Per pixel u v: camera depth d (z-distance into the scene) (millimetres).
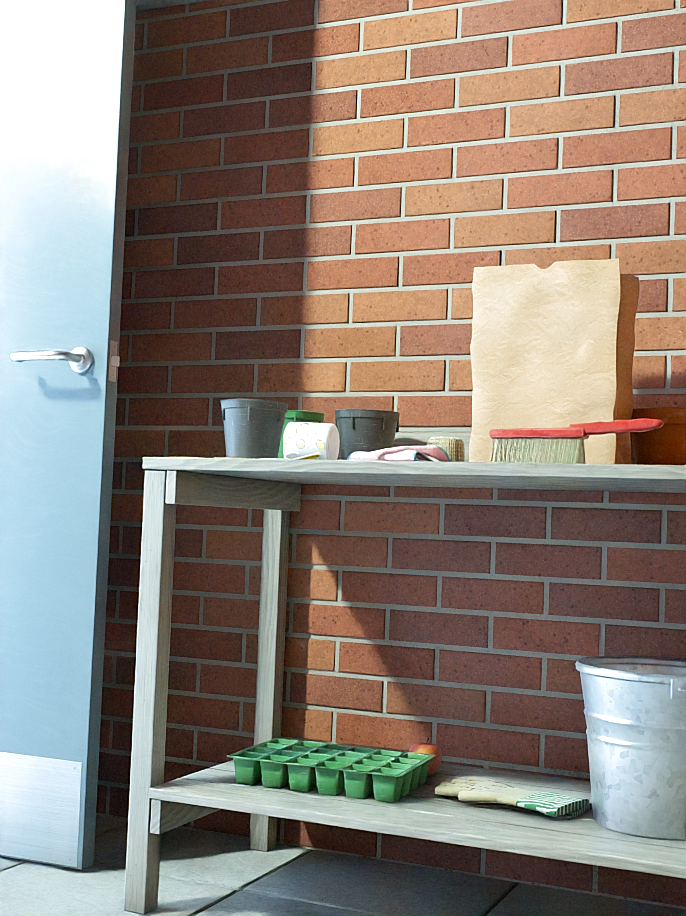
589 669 1927
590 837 1862
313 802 2023
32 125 2453
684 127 2315
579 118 2400
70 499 2362
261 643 2535
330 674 2546
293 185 2652
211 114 2749
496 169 2464
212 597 2669
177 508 2719
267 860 2442
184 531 2707
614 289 1990
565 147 2408
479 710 2405
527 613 2383
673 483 1876
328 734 2535
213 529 2683
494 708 2393
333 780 2076
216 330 2712
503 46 2474
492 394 2063
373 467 1951
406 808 2006
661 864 1731
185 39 2790
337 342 2584
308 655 2565
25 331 2427
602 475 1801
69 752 2326
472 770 2345
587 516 2343
